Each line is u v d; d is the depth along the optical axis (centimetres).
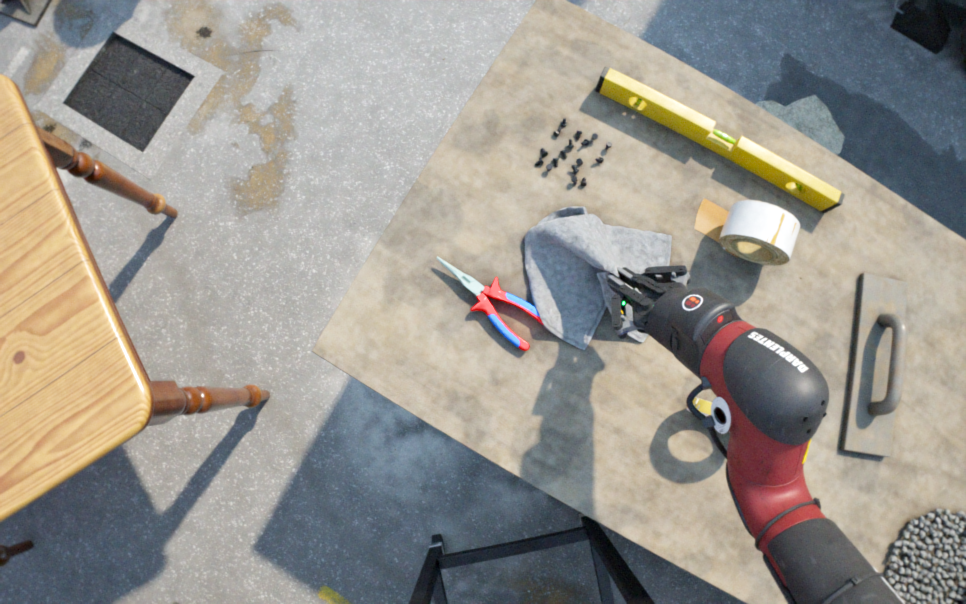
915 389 86.6
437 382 86.9
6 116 96.4
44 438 89.4
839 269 88.9
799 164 91.0
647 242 88.5
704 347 58.8
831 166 91.0
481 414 86.3
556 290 87.6
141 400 90.2
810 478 85.0
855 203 90.3
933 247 89.4
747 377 52.8
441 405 86.5
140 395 90.3
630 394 86.6
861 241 89.5
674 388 86.7
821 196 85.8
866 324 86.4
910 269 88.9
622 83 87.1
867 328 86.3
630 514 84.5
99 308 92.1
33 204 94.3
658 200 90.2
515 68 92.8
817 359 87.2
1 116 96.4
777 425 50.7
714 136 88.6
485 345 87.5
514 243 89.4
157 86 180.0
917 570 81.9
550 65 92.9
